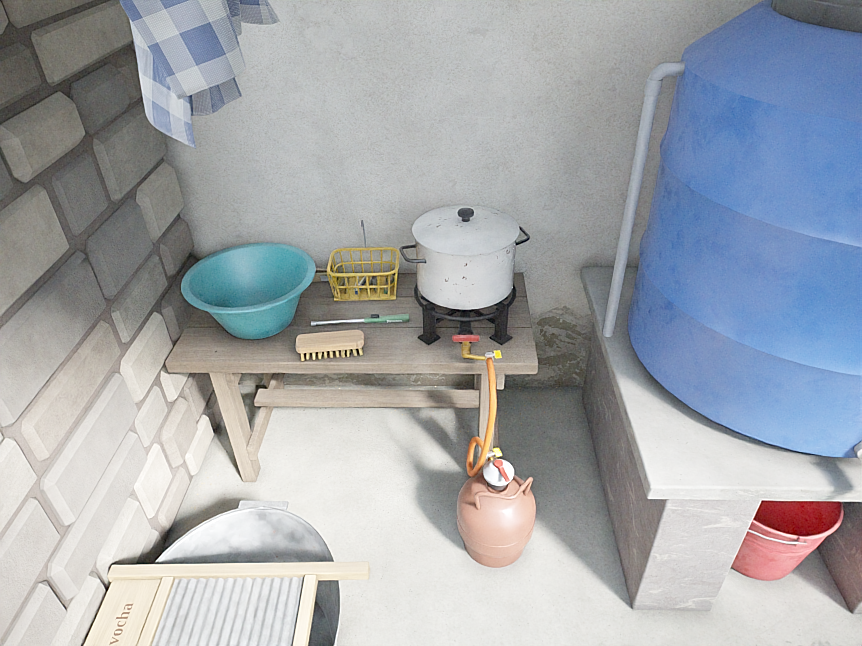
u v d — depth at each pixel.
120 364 1.474
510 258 1.503
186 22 0.541
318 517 1.755
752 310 1.125
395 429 2.022
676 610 1.513
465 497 1.562
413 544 1.678
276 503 1.507
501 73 1.554
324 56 1.545
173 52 0.550
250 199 1.784
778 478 1.204
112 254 1.397
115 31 1.433
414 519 1.742
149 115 0.647
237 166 1.725
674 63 1.165
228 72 0.569
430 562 1.633
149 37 0.539
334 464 1.910
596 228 1.800
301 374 2.177
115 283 1.409
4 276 1.078
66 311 1.242
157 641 1.228
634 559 1.492
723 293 1.157
